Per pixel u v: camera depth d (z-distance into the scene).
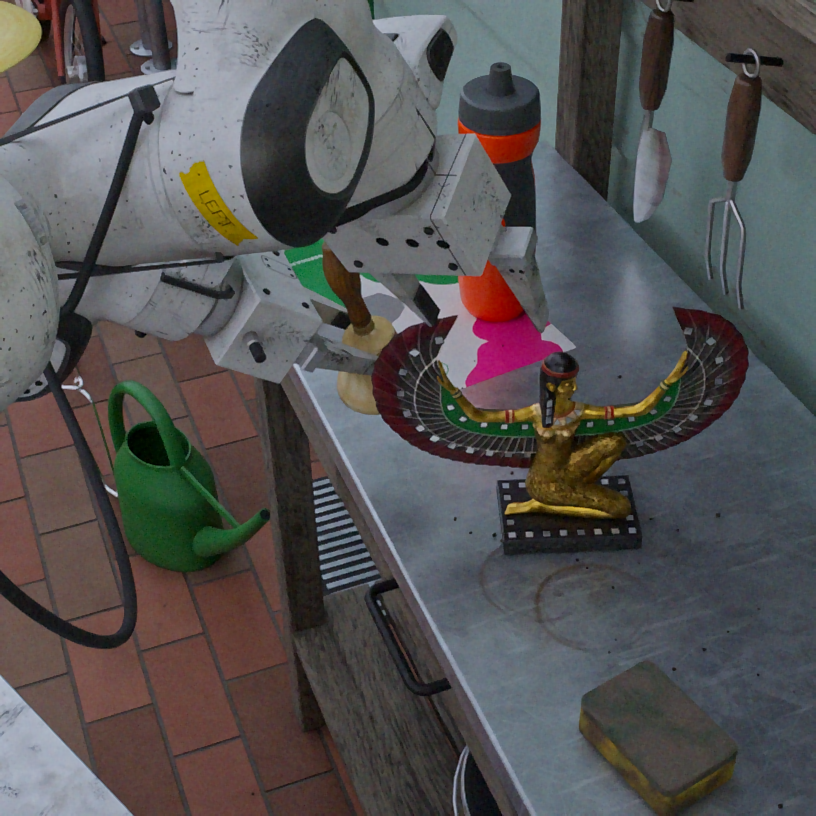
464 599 1.055
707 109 1.409
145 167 0.656
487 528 1.114
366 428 1.215
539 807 0.909
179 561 2.251
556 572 1.074
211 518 2.231
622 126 1.576
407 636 1.862
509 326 1.328
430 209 0.787
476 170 0.808
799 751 0.939
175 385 2.655
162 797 1.928
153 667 2.112
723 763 0.899
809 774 0.924
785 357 1.378
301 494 1.721
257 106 0.631
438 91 0.790
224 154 0.633
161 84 0.666
